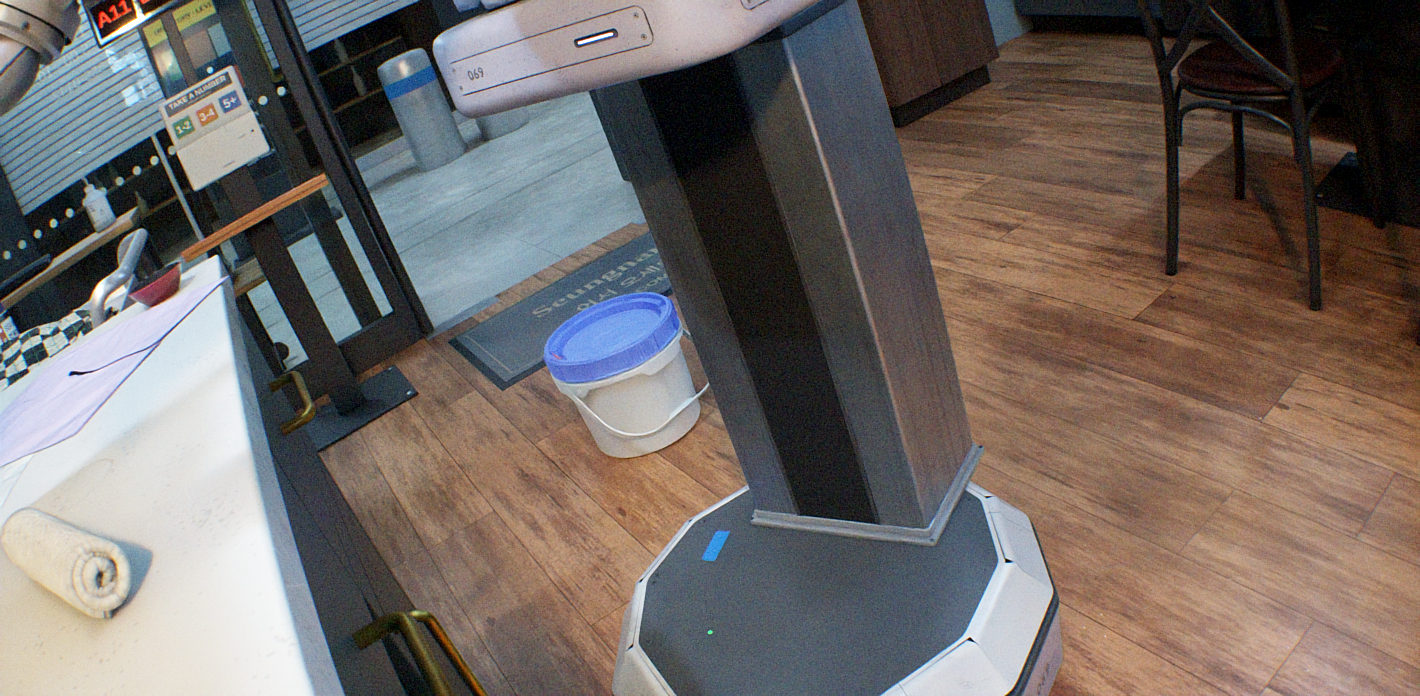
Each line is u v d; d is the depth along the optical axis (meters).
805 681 1.050
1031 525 1.241
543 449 2.289
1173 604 1.223
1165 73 1.750
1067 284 2.115
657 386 2.045
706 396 2.246
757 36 0.724
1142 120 2.837
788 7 0.748
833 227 1.001
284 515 0.451
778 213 1.030
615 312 2.222
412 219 5.051
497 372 2.772
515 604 1.784
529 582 1.833
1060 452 1.620
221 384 0.579
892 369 1.085
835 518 1.259
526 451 2.309
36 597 0.394
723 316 1.163
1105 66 3.453
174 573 0.367
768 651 1.114
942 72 3.493
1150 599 1.251
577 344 2.146
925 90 3.472
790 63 0.917
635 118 1.062
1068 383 1.788
